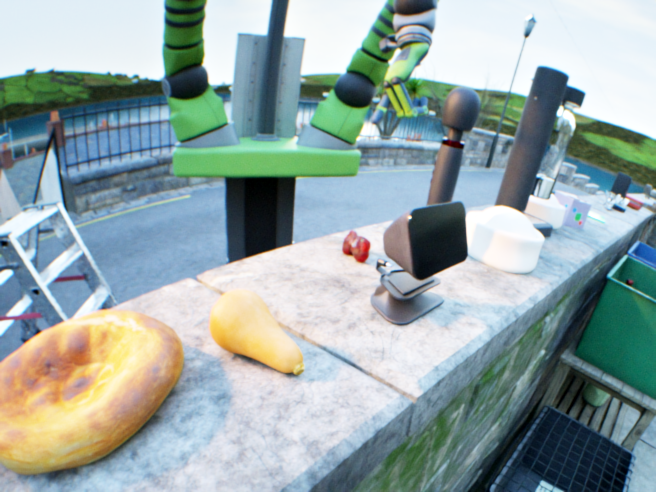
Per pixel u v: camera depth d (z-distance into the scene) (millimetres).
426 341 497
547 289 760
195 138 757
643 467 1975
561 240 1103
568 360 1470
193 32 532
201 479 287
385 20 692
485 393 792
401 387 436
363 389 408
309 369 412
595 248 1157
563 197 1257
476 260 765
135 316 332
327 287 550
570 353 1514
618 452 1490
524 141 814
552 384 1573
